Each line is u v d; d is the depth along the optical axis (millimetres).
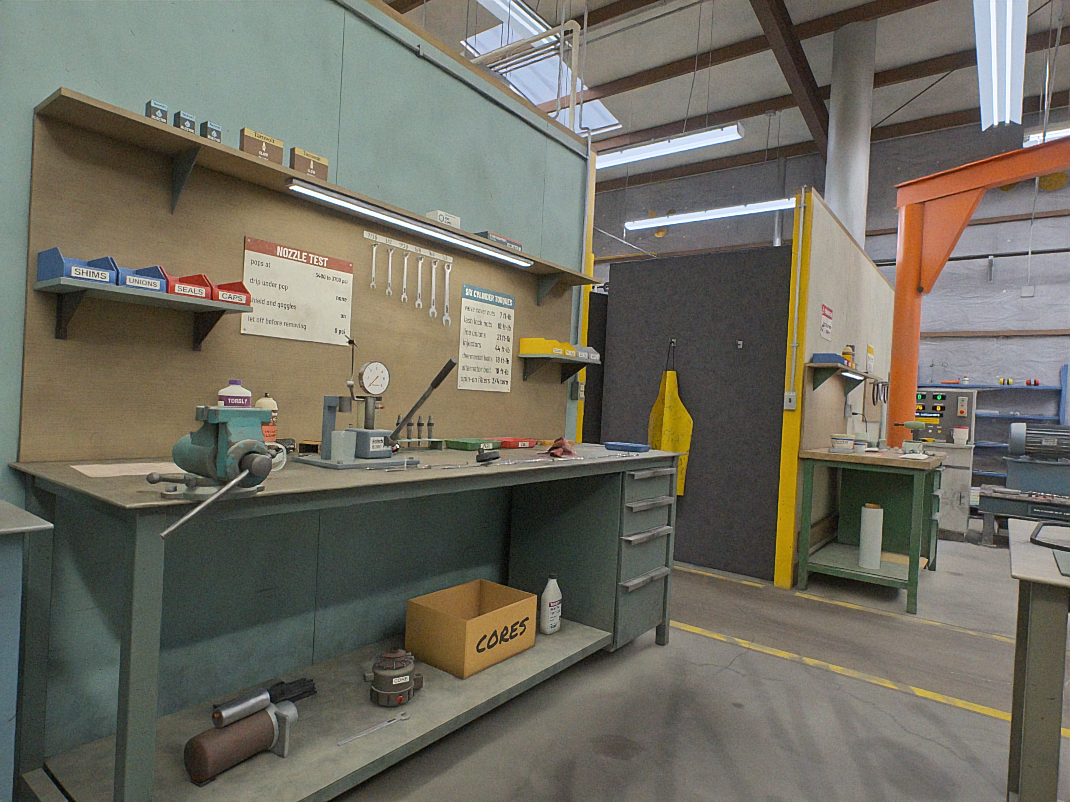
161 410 1763
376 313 2346
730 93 7890
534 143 3096
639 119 8723
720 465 4423
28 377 1519
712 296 4489
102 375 1644
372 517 2402
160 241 1740
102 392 1645
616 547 2598
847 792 1882
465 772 1883
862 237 6292
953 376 7900
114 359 1664
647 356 4790
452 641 2137
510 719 2207
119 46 1658
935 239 5014
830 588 4087
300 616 2171
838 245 4663
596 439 5149
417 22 7378
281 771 1550
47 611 1522
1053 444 5683
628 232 10772
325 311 2167
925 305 8103
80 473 1399
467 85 2704
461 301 2706
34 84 1519
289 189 1987
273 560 2080
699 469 4516
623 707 2337
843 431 5019
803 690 2560
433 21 7324
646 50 7319
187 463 1216
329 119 2172
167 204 1750
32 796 1440
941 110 7663
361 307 2290
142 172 1697
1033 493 5558
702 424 4511
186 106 1798
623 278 4933
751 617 3432
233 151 1711
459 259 2685
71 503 1620
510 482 1983
